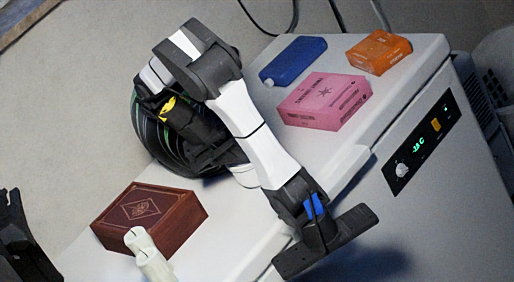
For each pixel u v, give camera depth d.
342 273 2.164
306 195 1.847
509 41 3.472
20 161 2.420
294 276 2.071
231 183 2.221
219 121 2.088
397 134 2.246
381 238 2.237
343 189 2.146
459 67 2.864
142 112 2.109
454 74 2.363
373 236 2.220
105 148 2.575
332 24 3.072
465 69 2.879
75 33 2.493
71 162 2.513
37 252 2.153
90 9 2.516
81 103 2.519
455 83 2.367
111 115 2.580
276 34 2.868
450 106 2.357
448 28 3.436
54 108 2.470
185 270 2.040
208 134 2.070
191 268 2.036
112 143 2.588
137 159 2.642
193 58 1.815
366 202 2.196
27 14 2.339
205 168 2.080
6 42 2.306
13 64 2.389
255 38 2.876
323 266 2.124
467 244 2.445
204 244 2.083
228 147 2.052
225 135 2.063
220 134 2.060
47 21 2.439
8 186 2.404
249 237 2.031
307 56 2.470
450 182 2.383
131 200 2.209
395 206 2.260
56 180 2.489
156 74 1.913
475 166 2.442
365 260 2.208
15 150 2.409
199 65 1.755
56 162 2.485
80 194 2.537
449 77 2.351
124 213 2.179
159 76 1.914
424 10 3.347
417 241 2.320
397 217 2.267
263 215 2.070
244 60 2.855
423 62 2.282
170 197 2.146
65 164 2.502
